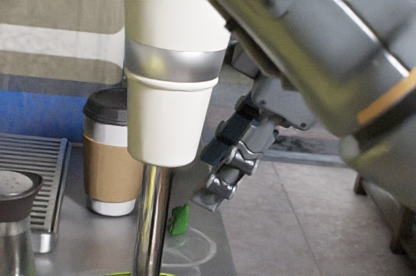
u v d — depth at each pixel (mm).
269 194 2883
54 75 842
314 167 3201
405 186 252
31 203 518
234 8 255
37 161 770
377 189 2904
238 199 2804
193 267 663
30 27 821
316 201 2879
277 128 3601
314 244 2549
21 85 842
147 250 487
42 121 858
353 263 2459
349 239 2617
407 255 2558
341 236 2631
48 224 647
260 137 598
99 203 722
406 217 2511
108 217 729
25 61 833
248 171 613
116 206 723
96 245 676
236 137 676
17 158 767
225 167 622
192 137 457
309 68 250
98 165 705
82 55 837
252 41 281
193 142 460
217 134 683
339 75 245
